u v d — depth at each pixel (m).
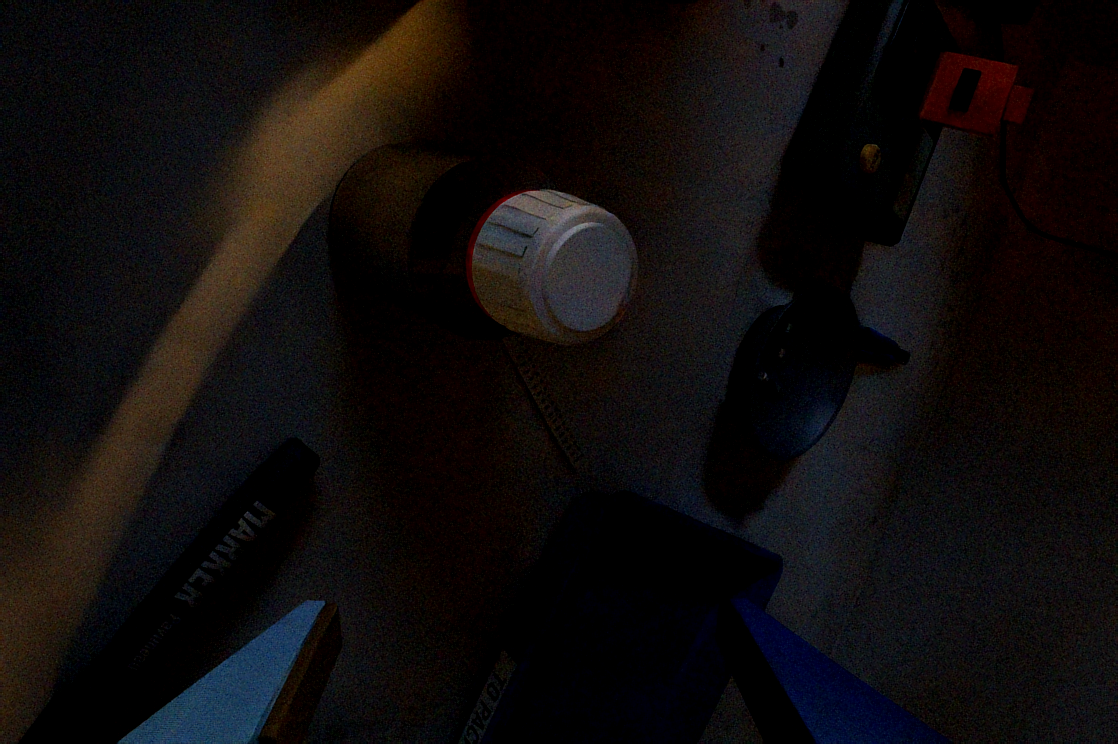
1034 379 0.644
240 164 0.151
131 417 0.146
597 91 0.242
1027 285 0.663
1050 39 0.606
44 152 0.111
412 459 0.228
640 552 0.351
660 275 0.305
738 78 0.300
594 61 0.235
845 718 0.087
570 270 0.144
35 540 0.130
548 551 0.296
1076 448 0.615
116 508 0.147
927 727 0.087
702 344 0.346
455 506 0.251
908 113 0.371
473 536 0.262
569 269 0.144
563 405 0.282
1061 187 0.666
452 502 0.249
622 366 0.304
